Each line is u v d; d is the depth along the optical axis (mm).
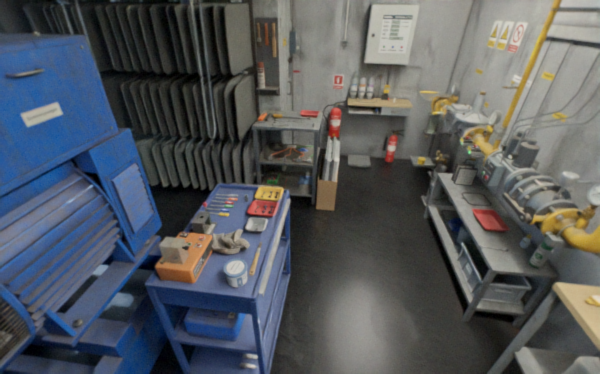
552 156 1743
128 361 1377
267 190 1665
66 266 1241
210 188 3141
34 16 2402
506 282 2010
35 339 1348
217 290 1087
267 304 1472
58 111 1169
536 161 1870
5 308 1033
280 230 1407
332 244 2573
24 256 1100
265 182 3250
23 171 1055
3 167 990
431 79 3449
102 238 1464
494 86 2456
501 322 1941
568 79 1670
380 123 3827
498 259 1726
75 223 1304
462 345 1805
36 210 1184
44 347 1771
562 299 1093
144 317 1512
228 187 1705
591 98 1482
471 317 1971
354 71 3517
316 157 2781
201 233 1332
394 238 2648
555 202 1339
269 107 3103
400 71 3448
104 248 1488
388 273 2294
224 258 1227
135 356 1427
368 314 1983
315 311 1999
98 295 1467
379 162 3971
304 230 2732
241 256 1237
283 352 1758
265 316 1414
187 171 3200
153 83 2628
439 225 2562
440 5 3045
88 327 1342
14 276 1052
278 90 2978
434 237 2664
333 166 2736
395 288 2171
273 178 3218
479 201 2252
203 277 1139
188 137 3146
